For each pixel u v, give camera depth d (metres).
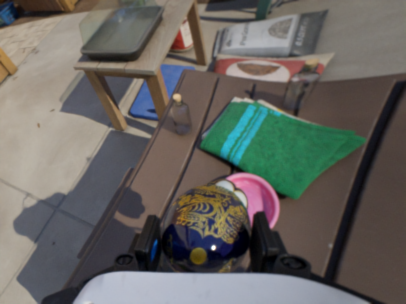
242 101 0.455
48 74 2.031
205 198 0.142
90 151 1.398
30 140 1.708
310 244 0.298
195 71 0.598
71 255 1.150
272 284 0.067
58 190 1.378
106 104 1.225
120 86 1.534
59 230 1.250
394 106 0.334
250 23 1.128
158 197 0.490
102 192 1.233
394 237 0.268
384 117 0.335
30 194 1.472
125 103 1.441
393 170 0.297
